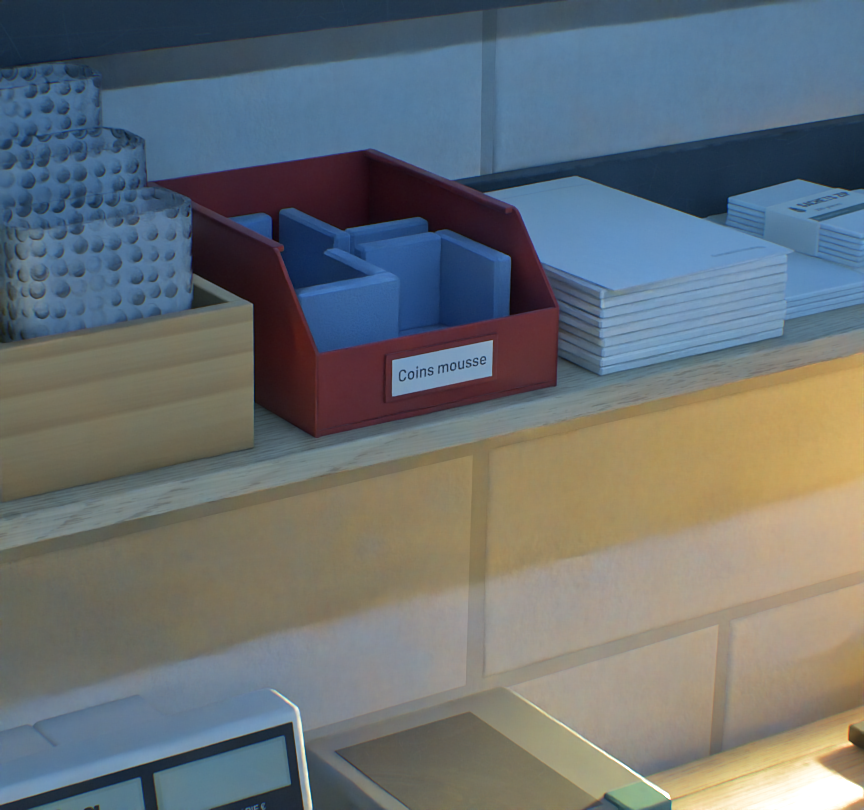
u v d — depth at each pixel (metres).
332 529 1.826
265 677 1.831
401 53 1.737
